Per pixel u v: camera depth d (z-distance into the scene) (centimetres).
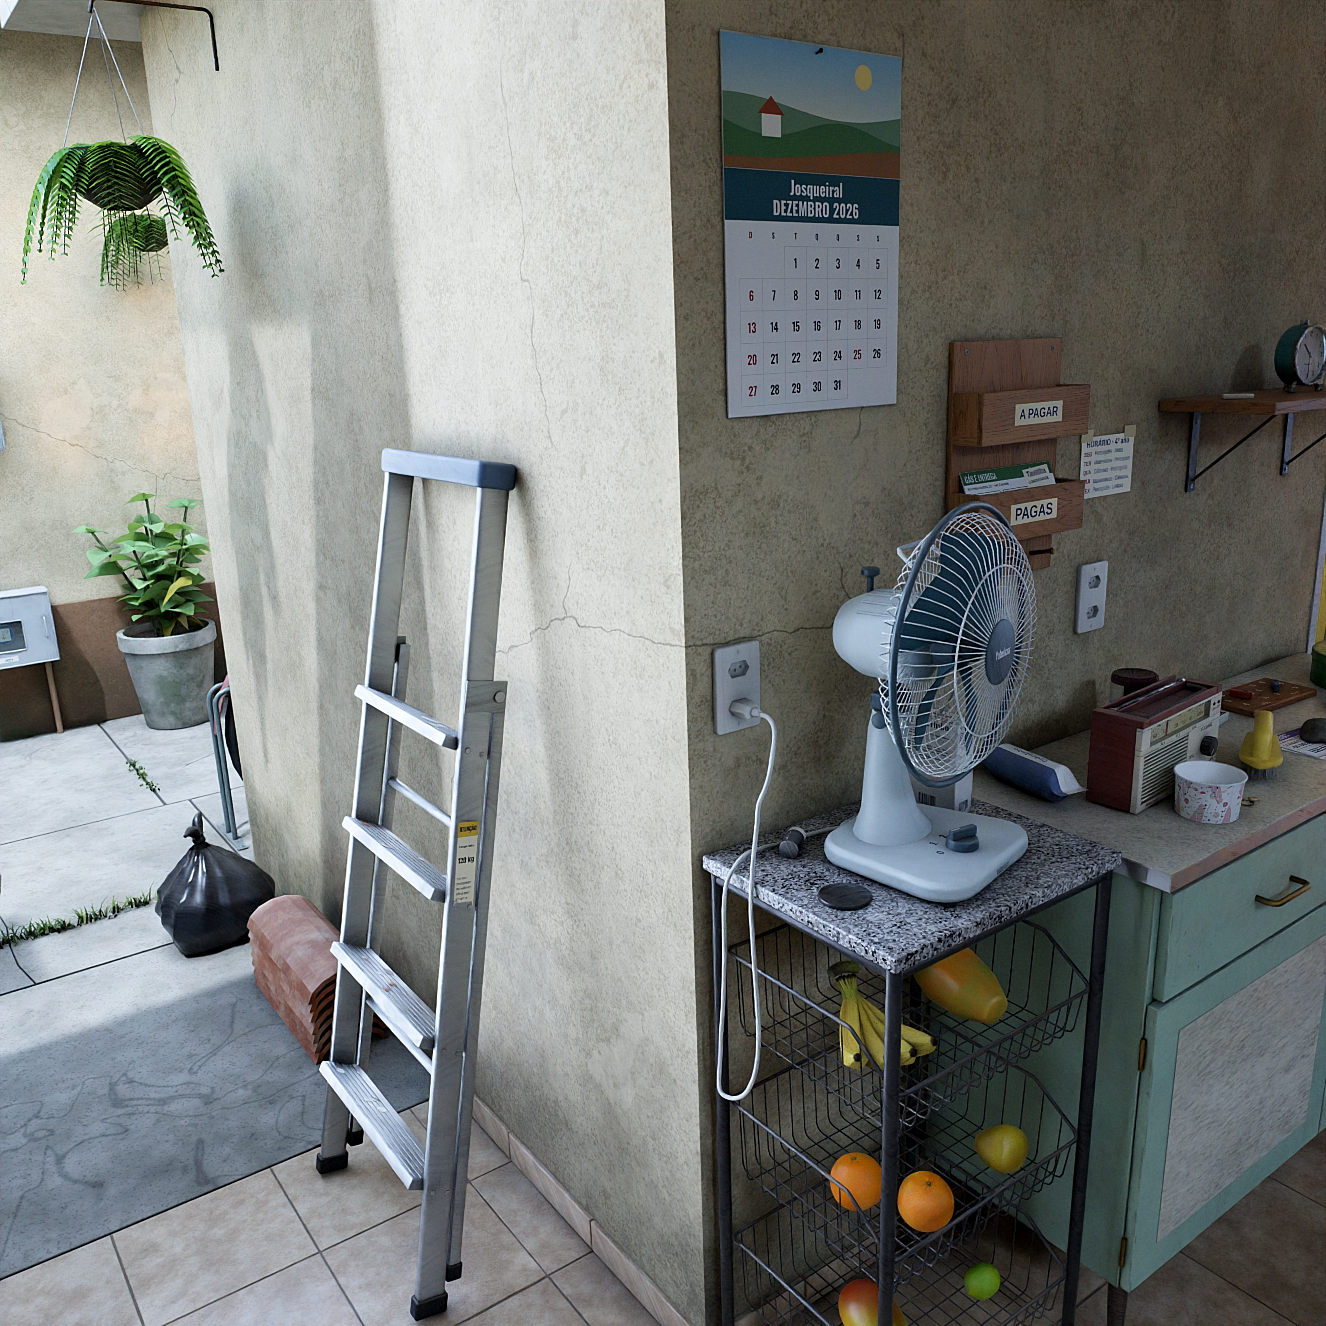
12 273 459.9
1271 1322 183.4
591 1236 203.5
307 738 287.1
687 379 139.6
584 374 154.7
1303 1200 208.8
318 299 227.2
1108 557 198.4
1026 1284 176.0
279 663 294.7
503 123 159.5
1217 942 162.4
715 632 150.2
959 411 165.6
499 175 163.0
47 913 336.5
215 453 307.1
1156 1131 163.2
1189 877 151.7
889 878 142.4
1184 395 202.2
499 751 181.3
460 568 197.2
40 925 323.6
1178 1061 162.5
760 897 146.1
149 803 417.3
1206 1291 190.0
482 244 170.5
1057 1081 172.6
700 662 149.7
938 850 146.7
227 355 282.5
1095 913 154.2
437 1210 188.1
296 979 263.2
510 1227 210.4
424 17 172.0
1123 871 154.7
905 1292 192.7
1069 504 178.1
